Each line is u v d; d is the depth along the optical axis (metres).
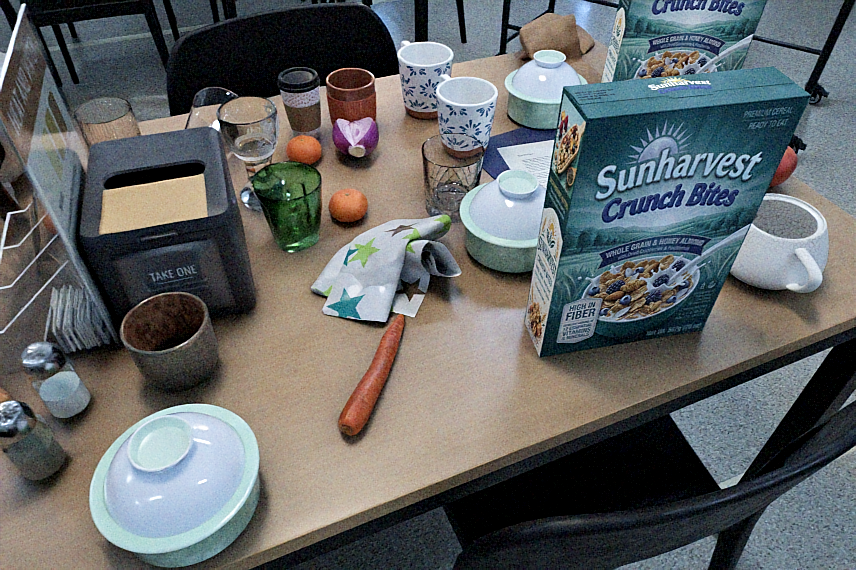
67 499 0.581
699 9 0.924
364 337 0.725
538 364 0.699
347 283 0.760
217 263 0.685
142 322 0.659
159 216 0.641
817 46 3.042
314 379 0.681
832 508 1.356
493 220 0.768
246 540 0.555
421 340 0.722
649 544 0.578
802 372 1.619
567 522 0.511
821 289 0.788
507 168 0.970
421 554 1.277
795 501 1.366
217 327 0.734
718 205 0.595
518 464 0.665
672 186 0.566
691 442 1.469
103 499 0.522
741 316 0.754
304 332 0.730
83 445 0.621
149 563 0.531
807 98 0.529
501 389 0.674
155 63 2.849
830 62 2.917
